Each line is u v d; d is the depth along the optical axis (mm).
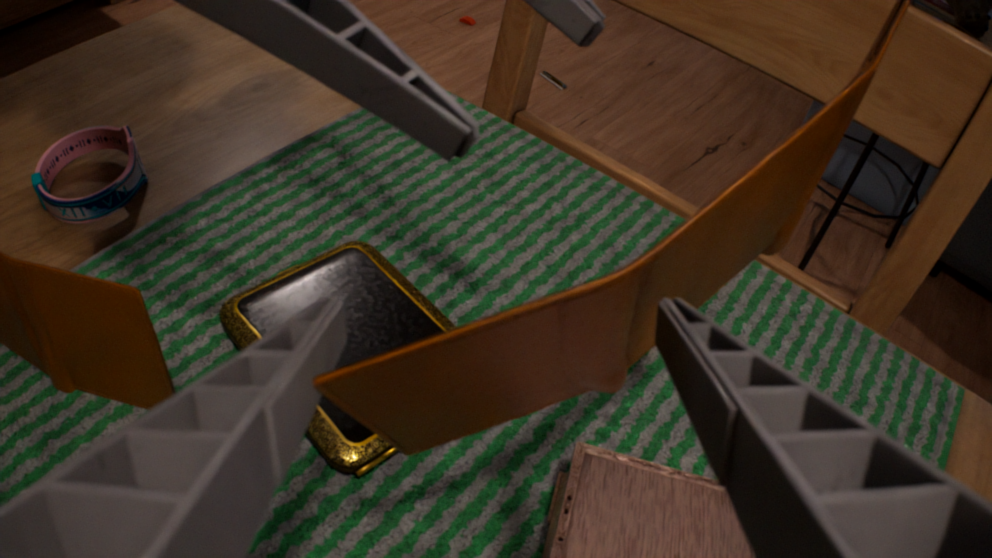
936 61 414
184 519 72
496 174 440
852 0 431
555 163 457
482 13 2290
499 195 426
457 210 411
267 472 101
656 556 252
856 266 1660
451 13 2259
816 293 542
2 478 257
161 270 347
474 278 375
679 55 2294
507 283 376
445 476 294
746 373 120
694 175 1812
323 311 141
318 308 146
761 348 371
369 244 365
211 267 354
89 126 427
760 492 90
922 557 79
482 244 394
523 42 600
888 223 1815
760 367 118
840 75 459
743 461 97
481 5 2334
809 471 92
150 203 386
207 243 365
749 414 97
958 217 443
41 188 356
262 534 264
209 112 452
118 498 76
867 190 1836
